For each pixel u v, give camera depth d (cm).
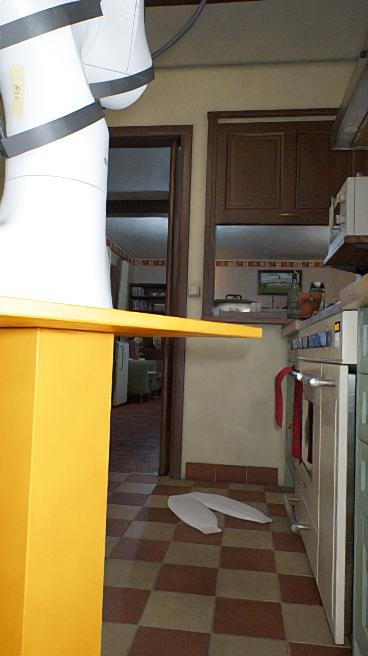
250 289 900.9
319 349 146.3
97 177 51.7
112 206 574.7
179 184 318.6
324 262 253.2
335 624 109.7
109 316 37.2
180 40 276.0
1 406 49.3
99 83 56.7
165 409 293.9
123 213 575.7
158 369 794.6
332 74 289.3
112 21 53.6
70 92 49.2
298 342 179.2
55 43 47.6
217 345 288.7
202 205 294.8
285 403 281.8
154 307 901.5
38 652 46.0
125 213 575.3
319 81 290.1
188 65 299.7
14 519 46.7
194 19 68.4
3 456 48.5
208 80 298.8
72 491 49.3
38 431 46.1
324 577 123.8
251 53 285.6
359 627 99.9
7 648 46.1
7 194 50.2
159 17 257.5
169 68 302.4
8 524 47.2
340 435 111.7
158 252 869.2
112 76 57.1
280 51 282.8
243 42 275.8
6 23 45.9
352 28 260.9
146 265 928.6
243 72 296.3
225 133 293.0
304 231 688.1
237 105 295.6
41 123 48.7
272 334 285.1
